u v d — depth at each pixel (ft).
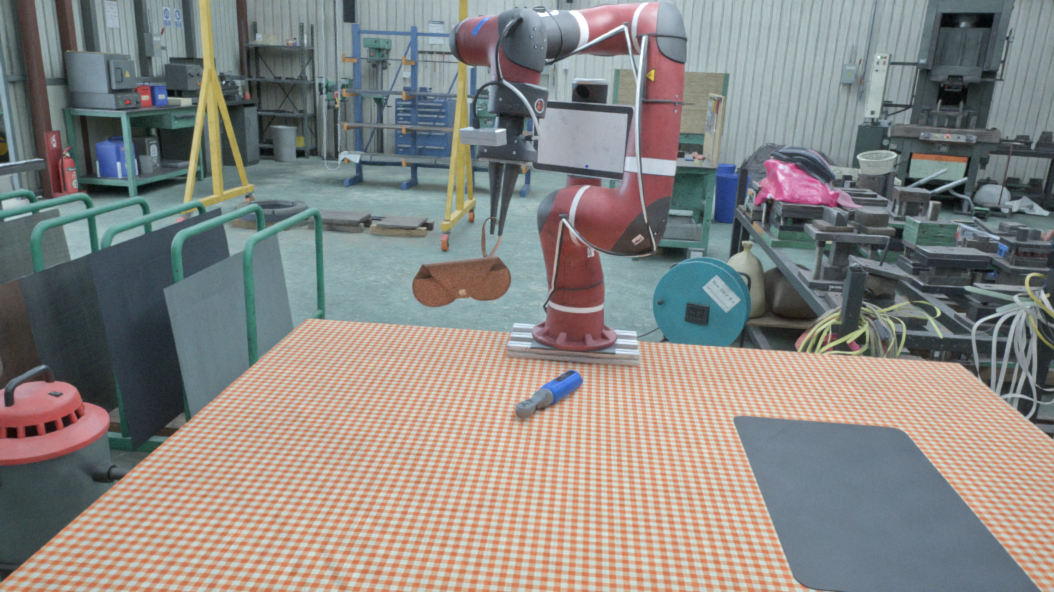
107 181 24.755
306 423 4.908
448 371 5.823
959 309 15.651
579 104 5.769
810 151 13.803
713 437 4.958
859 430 5.131
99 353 9.768
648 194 5.298
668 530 3.937
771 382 5.884
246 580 3.434
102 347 9.829
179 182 28.297
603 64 35.038
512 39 4.303
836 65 33.967
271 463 4.414
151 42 28.214
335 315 14.597
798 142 35.027
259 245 10.647
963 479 4.580
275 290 11.060
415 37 28.669
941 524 4.091
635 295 16.724
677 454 4.718
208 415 4.962
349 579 3.467
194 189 27.030
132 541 3.673
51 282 9.018
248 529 3.798
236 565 3.531
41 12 23.617
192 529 3.781
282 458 4.473
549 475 4.411
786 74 34.285
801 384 5.871
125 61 24.463
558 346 6.043
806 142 34.990
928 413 5.462
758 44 34.102
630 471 4.494
